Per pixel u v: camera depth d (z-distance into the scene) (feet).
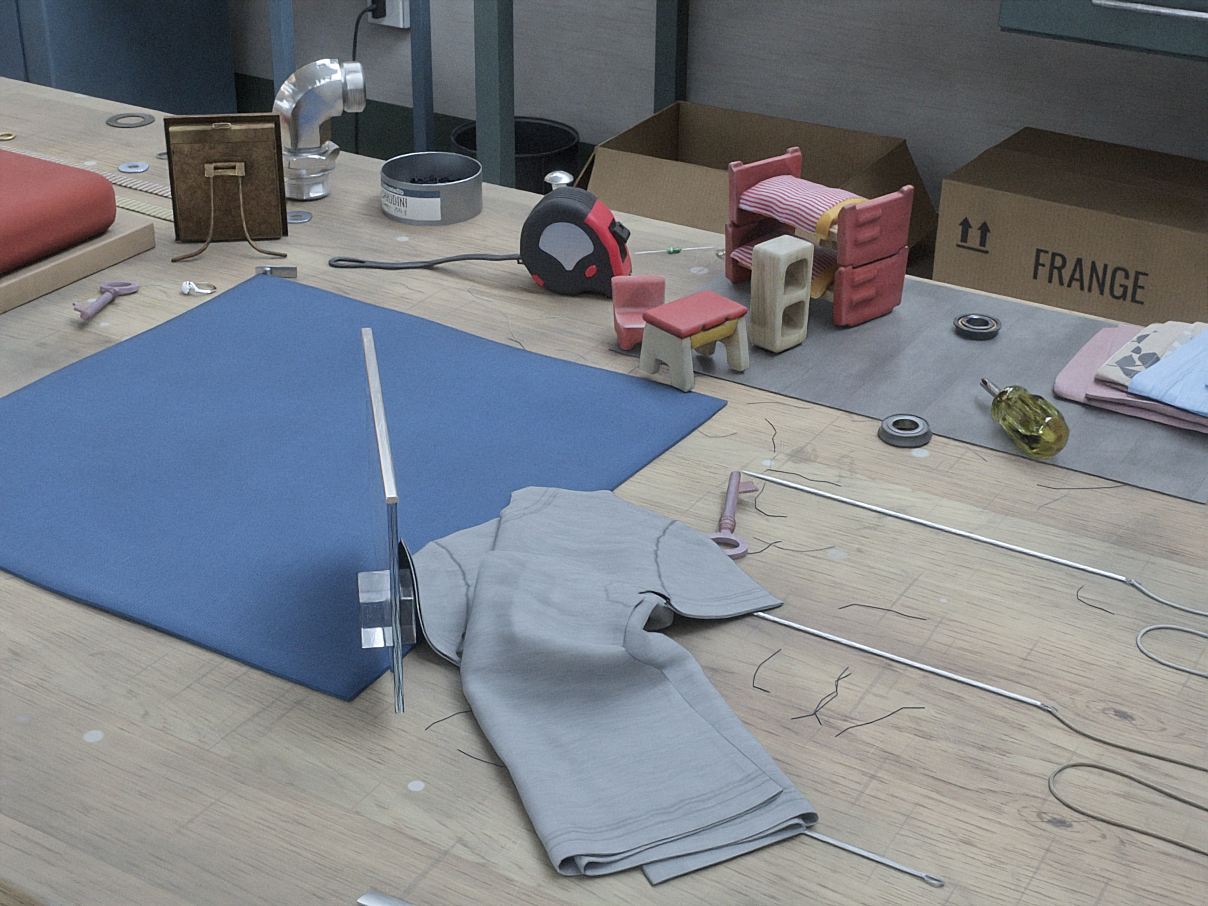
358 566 3.330
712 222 9.373
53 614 3.190
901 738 2.903
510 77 9.430
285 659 3.060
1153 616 3.231
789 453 3.765
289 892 2.565
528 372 4.019
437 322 4.295
